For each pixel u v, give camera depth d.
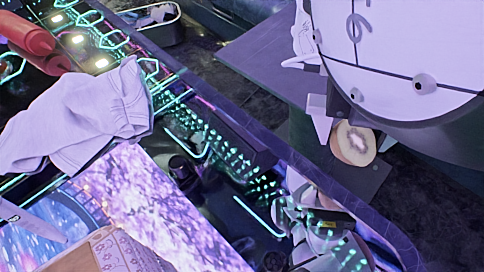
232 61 0.565
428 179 1.014
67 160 0.393
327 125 0.301
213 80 1.363
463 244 0.871
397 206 0.956
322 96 0.290
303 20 0.519
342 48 0.070
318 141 0.726
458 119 0.052
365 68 0.065
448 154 0.067
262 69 0.548
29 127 0.405
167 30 1.449
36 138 0.402
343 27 0.067
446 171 0.903
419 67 0.052
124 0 1.875
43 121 0.412
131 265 0.233
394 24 0.053
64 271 0.213
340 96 0.241
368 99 0.071
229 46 0.595
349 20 0.063
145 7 1.518
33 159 0.392
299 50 0.559
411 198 0.972
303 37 0.536
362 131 0.322
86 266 0.215
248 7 1.039
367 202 0.956
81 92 0.425
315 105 0.281
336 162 1.055
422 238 0.888
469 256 0.848
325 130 0.309
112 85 0.461
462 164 0.072
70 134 0.404
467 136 0.056
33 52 0.525
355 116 0.231
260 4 1.003
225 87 1.332
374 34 0.058
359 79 0.069
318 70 0.250
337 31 0.070
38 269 0.222
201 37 1.582
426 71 0.052
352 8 0.061
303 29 0.528
